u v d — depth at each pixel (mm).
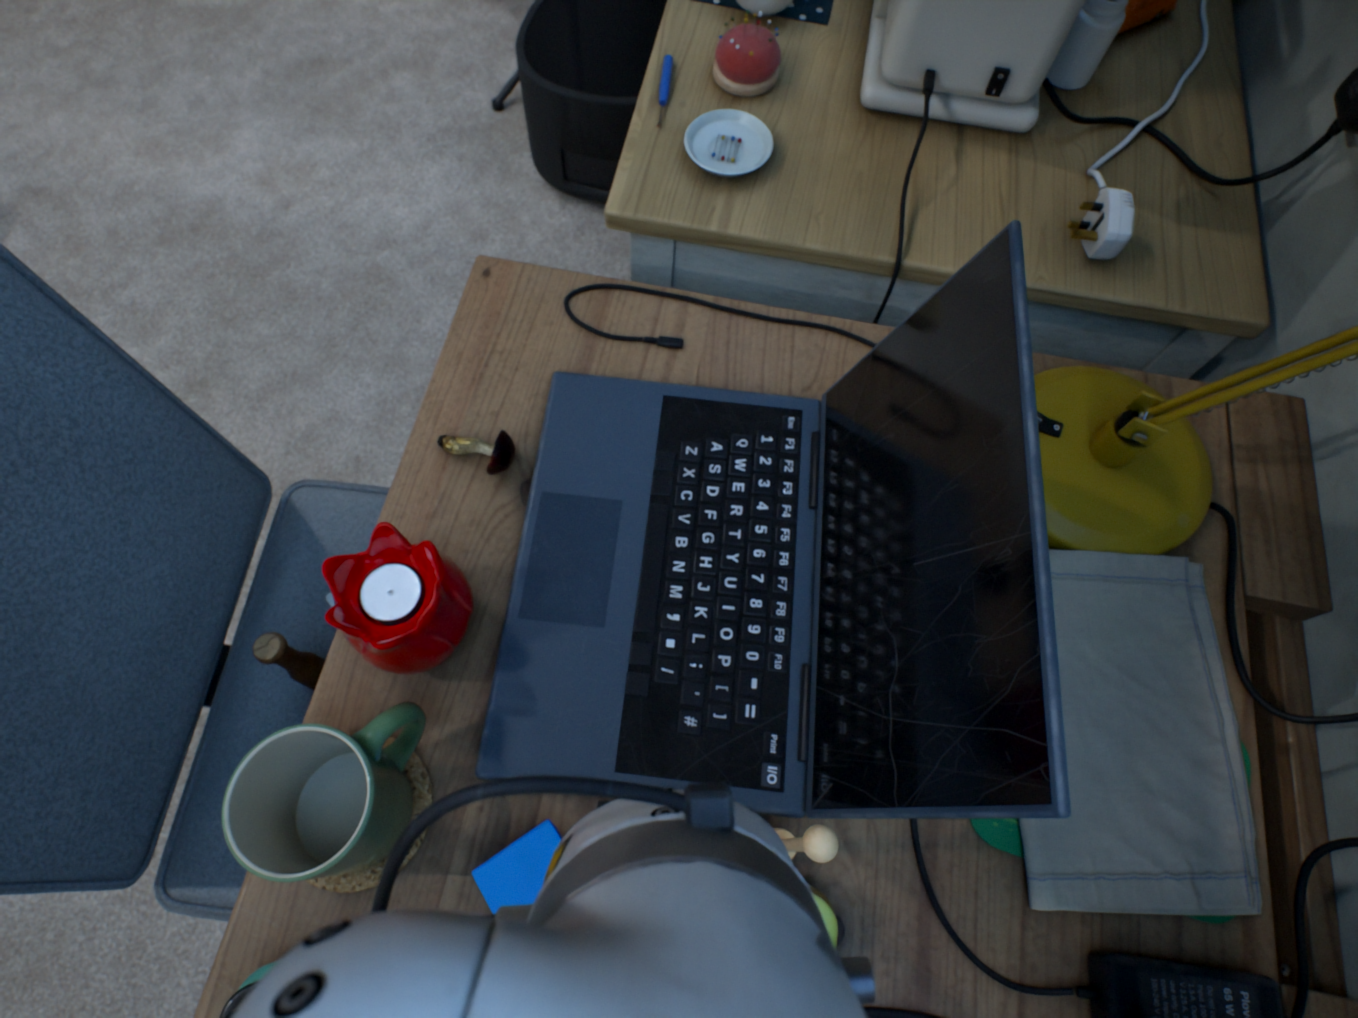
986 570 403
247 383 1513
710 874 171
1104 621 585
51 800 628
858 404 573
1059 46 696
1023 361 414
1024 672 362
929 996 493
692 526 595
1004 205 747
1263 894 519
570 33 1504
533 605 570
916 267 721
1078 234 701
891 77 751
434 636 506
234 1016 132
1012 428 409
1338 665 585
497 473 616
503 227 1673
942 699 412
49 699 619
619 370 668
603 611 569
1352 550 592
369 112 1796
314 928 502
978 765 376
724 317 691
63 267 1612
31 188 1692
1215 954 505
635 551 588
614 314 691
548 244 1657
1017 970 500
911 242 728
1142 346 788
